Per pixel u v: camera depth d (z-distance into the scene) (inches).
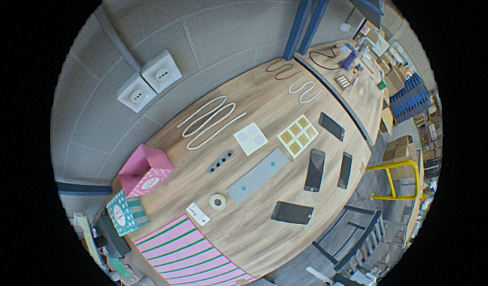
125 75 6.18
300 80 18.53
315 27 13.43
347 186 13.29
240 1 7.11
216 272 8.99
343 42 28.69
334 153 14.87
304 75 19.03
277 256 10.34
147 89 8.27
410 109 33.24
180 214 11.86
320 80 21.60
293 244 10.94
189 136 15.00
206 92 17.71
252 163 14.28
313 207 12.57
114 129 8.57
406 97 34.43
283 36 16.05
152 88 8.91
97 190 7.26
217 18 8.05
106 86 4.92
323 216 12.11
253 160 14.39
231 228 11.75
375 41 39.80
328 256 20.02
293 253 10.40
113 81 5.36
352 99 18.38
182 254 9.65
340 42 27.94
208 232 11.39
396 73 37.39
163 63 7.58
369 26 64.60
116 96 6.63
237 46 13.39
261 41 14.84
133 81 6.47
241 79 17.96
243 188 13.32
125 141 11.34
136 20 3.17
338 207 12.38
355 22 20.61
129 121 10.14
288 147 14.94
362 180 46.04
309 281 25.92
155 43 6.35
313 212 12.39
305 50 19.65
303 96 17.48
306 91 17.61
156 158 11.12
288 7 9.95
